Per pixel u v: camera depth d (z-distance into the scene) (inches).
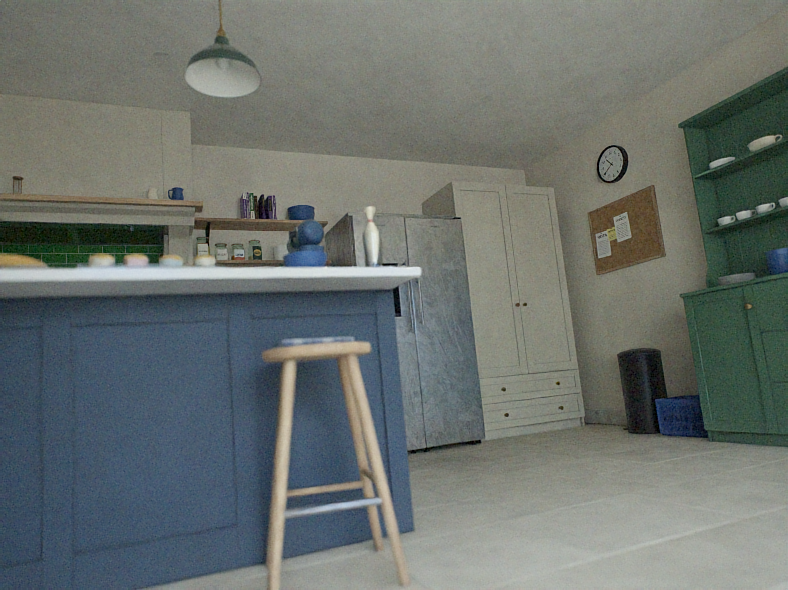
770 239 135.30
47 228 141.01
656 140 165.61
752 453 113.50
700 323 133.46
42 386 64.61
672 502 82.00
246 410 72.89
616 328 181.64
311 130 172.25
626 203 175.77
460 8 120.95
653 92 166.17
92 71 131.49
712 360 130.83
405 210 199.81
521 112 173.14
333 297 80.17
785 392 115.60
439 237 169.87
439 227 170.46
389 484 79.03
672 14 130.07
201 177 173.67
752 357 122.10
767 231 135.84
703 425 139.33
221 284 68.66
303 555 72.71
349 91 151.22
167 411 69.56
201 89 92.76
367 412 62.95
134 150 146.45
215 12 115.08
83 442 65.53
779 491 82.58
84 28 116.29
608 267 183.32
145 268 64.38
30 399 64.23
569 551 64.85
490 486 104.83
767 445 120.52
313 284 74.41
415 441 155.58
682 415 144.26
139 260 64.89
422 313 160.55
